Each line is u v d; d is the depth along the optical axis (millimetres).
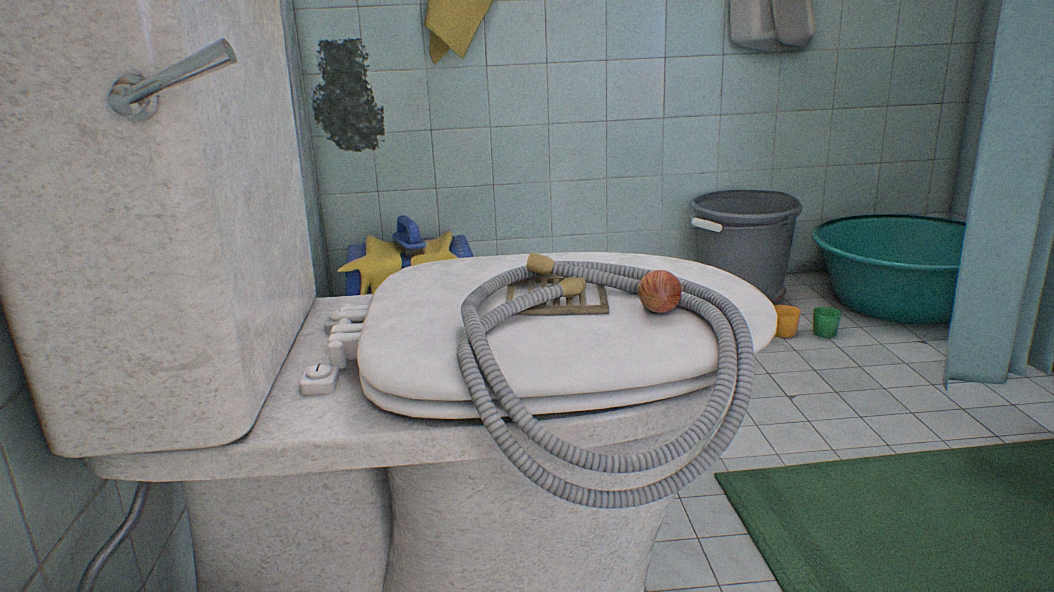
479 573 814
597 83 1980
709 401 682
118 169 571
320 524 871
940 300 1784
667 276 776
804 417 1458
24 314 606
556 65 1956
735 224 1852
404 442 685
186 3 577
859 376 1603
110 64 545
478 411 651
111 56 543
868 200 2153
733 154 2075
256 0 778
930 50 2022
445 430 688
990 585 1026
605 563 843
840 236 2096
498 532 779
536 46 1936
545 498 754
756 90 2020
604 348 723
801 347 1744
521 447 646
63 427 644
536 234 2107
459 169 2027
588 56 1955
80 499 753
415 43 1909
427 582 835
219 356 641
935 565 1066
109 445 653
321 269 2006
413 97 1954
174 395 641
